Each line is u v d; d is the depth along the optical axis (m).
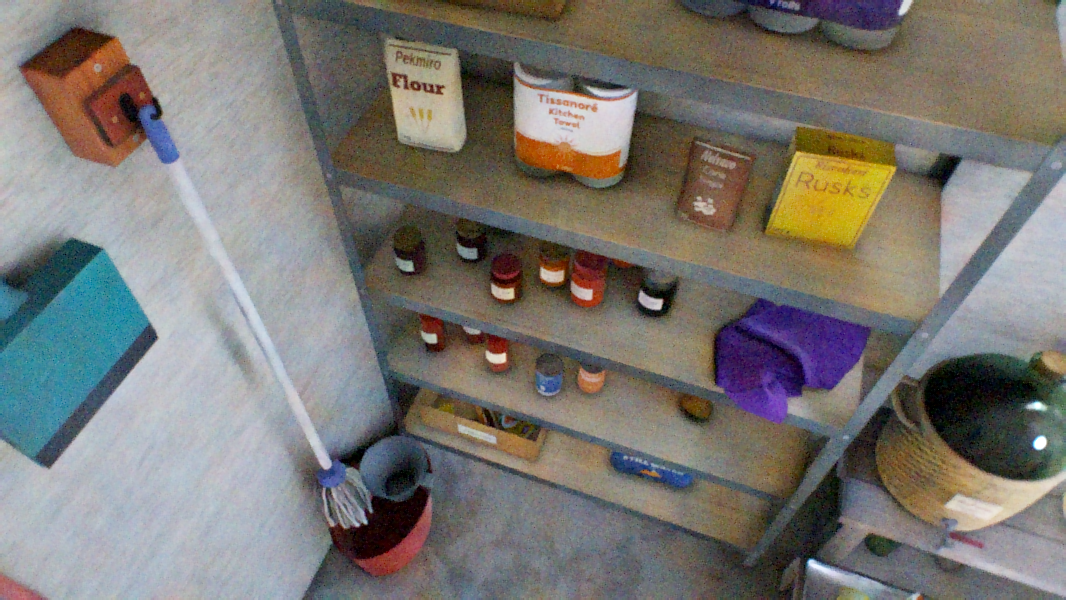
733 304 1.722
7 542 1.053
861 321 1.262
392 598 2.153
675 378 1.595
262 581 1.871
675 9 1.114
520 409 1.979
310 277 1.670
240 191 1.337
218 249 1.122
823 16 1.030
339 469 1.787
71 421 0.998
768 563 2.216
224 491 1.575
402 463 2.229
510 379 2.038
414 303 1.740
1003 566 1.599
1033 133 0.930
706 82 1.017
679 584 2.178
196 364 1.357
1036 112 0.957
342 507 1.833
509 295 1.689
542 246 1.689
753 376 1.546
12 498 1.039
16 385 0.887
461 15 1.104
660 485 2.245
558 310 1.711
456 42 1.116
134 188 1.094
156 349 1.240
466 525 2.290
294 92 1.411
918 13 1.106
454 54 1.331
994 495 1.467
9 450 1.011
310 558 2.128
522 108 1.324
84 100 0.885
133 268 1.137
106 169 1.034
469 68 1.644
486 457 2.304
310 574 2.162
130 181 1.082
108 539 1.259
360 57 1.610
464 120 1.483
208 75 1.176
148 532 1.361
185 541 1.486
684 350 1.640
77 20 0.926
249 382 1.548
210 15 1.143
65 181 0.976
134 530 1.320
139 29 1.021
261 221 1.426
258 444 1.657
